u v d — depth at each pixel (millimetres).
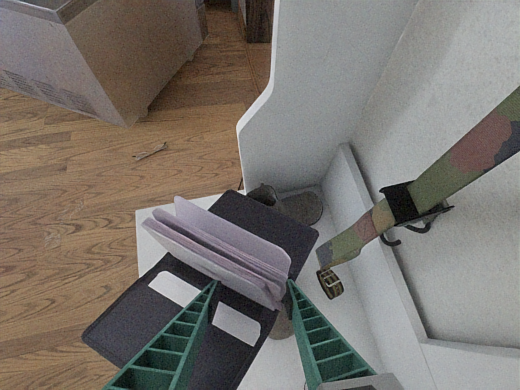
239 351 139
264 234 199
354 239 272
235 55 1399
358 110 369
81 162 933
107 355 119
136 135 1044
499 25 183
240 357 137
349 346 97
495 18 185
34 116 959
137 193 940
